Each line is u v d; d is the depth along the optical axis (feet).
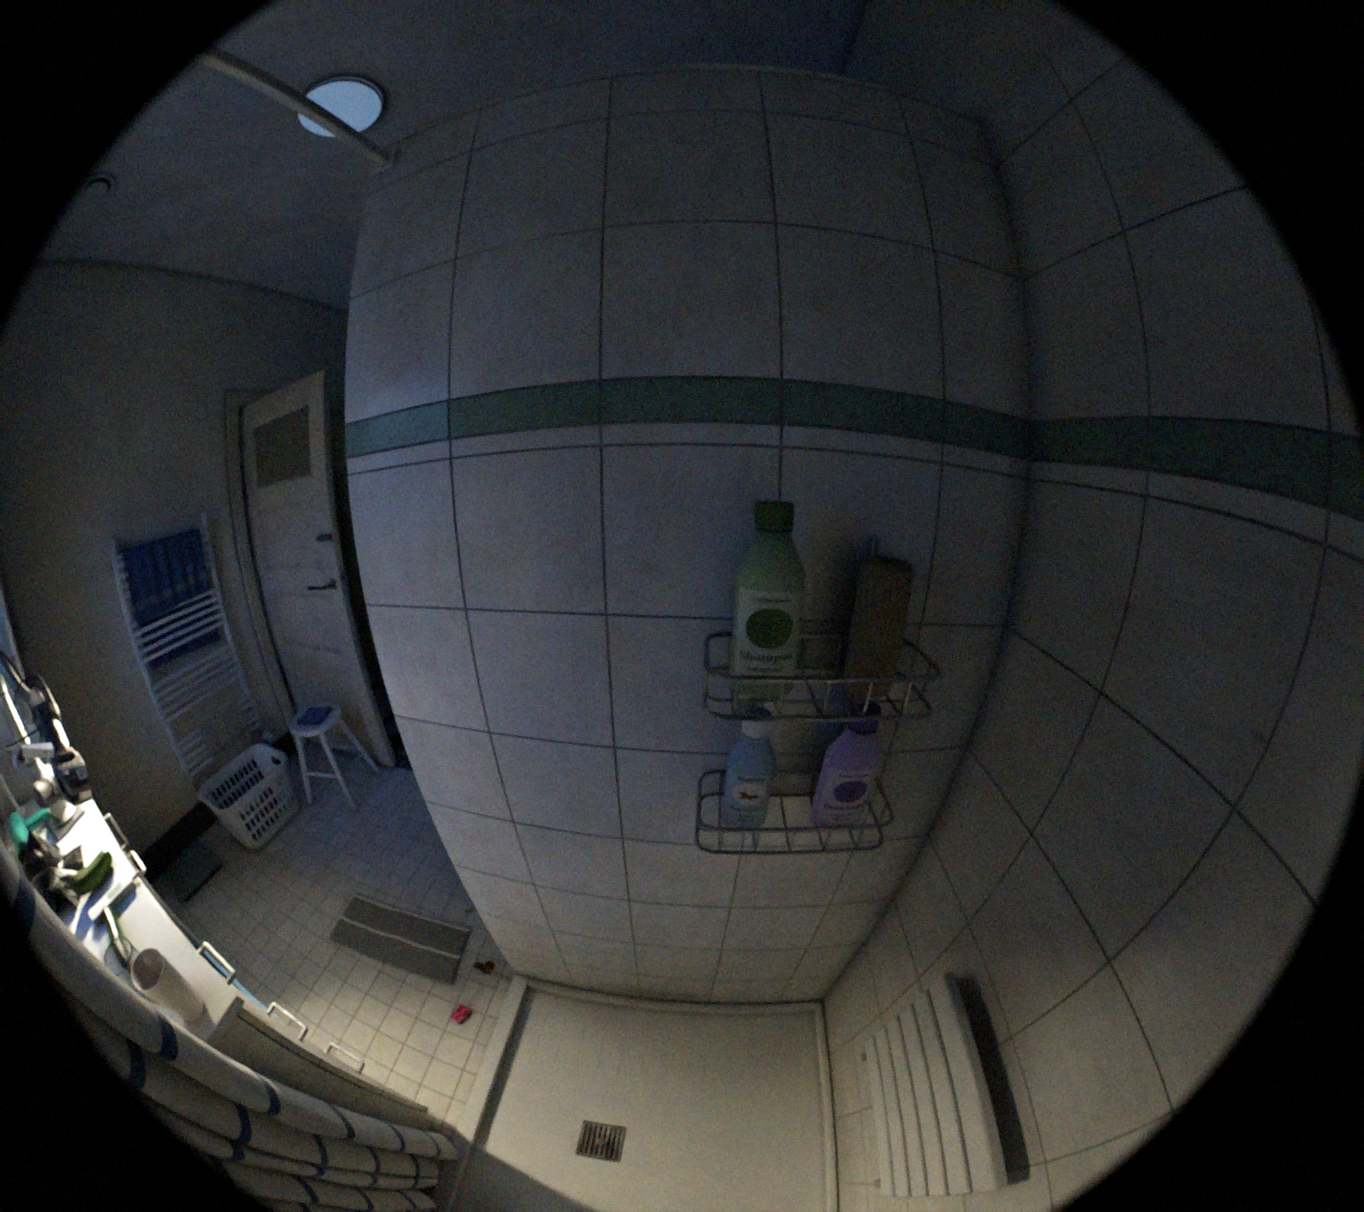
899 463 1.353
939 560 1.443
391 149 1.000
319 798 5.111
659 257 1.206
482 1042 2.342
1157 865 0.465
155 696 2.981
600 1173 1.177
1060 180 0.522
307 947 2.692
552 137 1.018
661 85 0.883
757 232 1.133
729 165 1.034
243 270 3.094
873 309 1.179
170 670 3.442
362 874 3.997
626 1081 2.085
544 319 1.318
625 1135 1.560
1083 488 0.966
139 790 2.458
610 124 0.986
